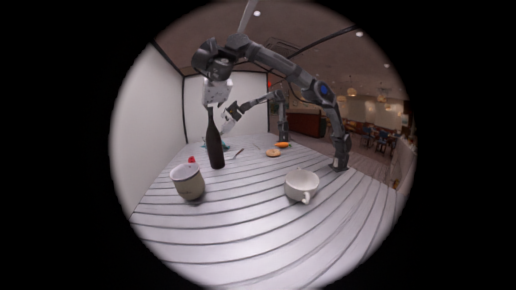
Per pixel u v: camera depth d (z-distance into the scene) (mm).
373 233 79
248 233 177
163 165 425
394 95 1721
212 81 216
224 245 137
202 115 943
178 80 607
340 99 4479
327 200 261
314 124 3999
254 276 73
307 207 241
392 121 2493
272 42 1210
